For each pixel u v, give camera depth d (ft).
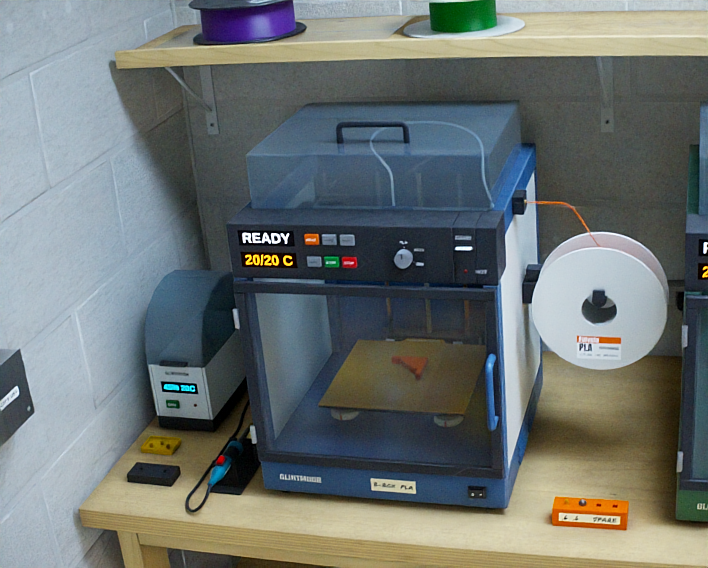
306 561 6.017
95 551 6.387
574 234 7.010
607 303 7.010
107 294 6.482
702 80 6.419
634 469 5.978
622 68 6.523
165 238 7.177
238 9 6.281
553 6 6.491
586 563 5.337
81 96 6.124
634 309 5.514
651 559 5.261
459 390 6.079
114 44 6.449
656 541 5.384
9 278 5.525
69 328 6.087
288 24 6.457
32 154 5.683
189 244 7.518
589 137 6.742
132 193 6.736
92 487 6.353
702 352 6.452
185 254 7.464
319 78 7.061
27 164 5.643
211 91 7.261
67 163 6.014
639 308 5.505
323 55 6.012
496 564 5.479
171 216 7.247
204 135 7.431
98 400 6.406
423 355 6.489
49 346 5.896
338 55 5.989
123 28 6.554
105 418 6.489
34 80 5.666
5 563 5.508
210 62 6.202
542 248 7.104
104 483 6.313
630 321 5.544
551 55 5.682
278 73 7.120
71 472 6.131
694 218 5.019
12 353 5.269
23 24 5.543
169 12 7.103
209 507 6.015
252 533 5.816
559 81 6.658
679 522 5.503
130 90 6.661
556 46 5.657
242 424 6.804
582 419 6.505
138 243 6.829
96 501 6.148
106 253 6.458
